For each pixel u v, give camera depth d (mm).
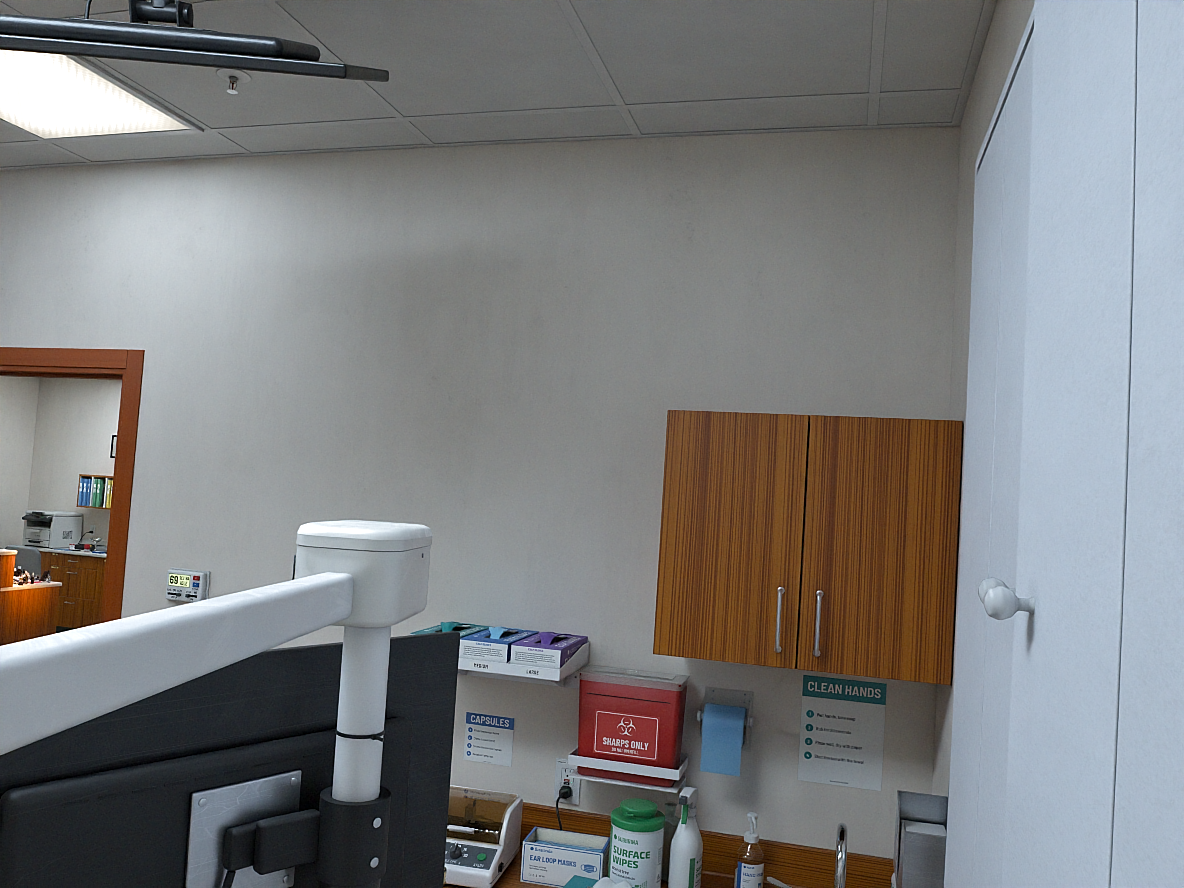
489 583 2503
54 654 415
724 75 2087
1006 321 1155
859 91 2120
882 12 1771
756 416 2045
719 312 2389
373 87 2267
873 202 2305
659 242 2445
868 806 2209
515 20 1900
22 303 3003
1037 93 923
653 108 2290
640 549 2400
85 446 10239
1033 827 802
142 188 2906
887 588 1947
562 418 2481
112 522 2839
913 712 2197
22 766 763
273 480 2703
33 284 2997
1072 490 749
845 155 2332
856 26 1834
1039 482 849
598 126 2425
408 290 2630
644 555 2396
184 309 2830
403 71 2169
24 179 3039
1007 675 1029
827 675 2255
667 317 2425
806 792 2249
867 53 1940
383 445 2617
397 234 2652
